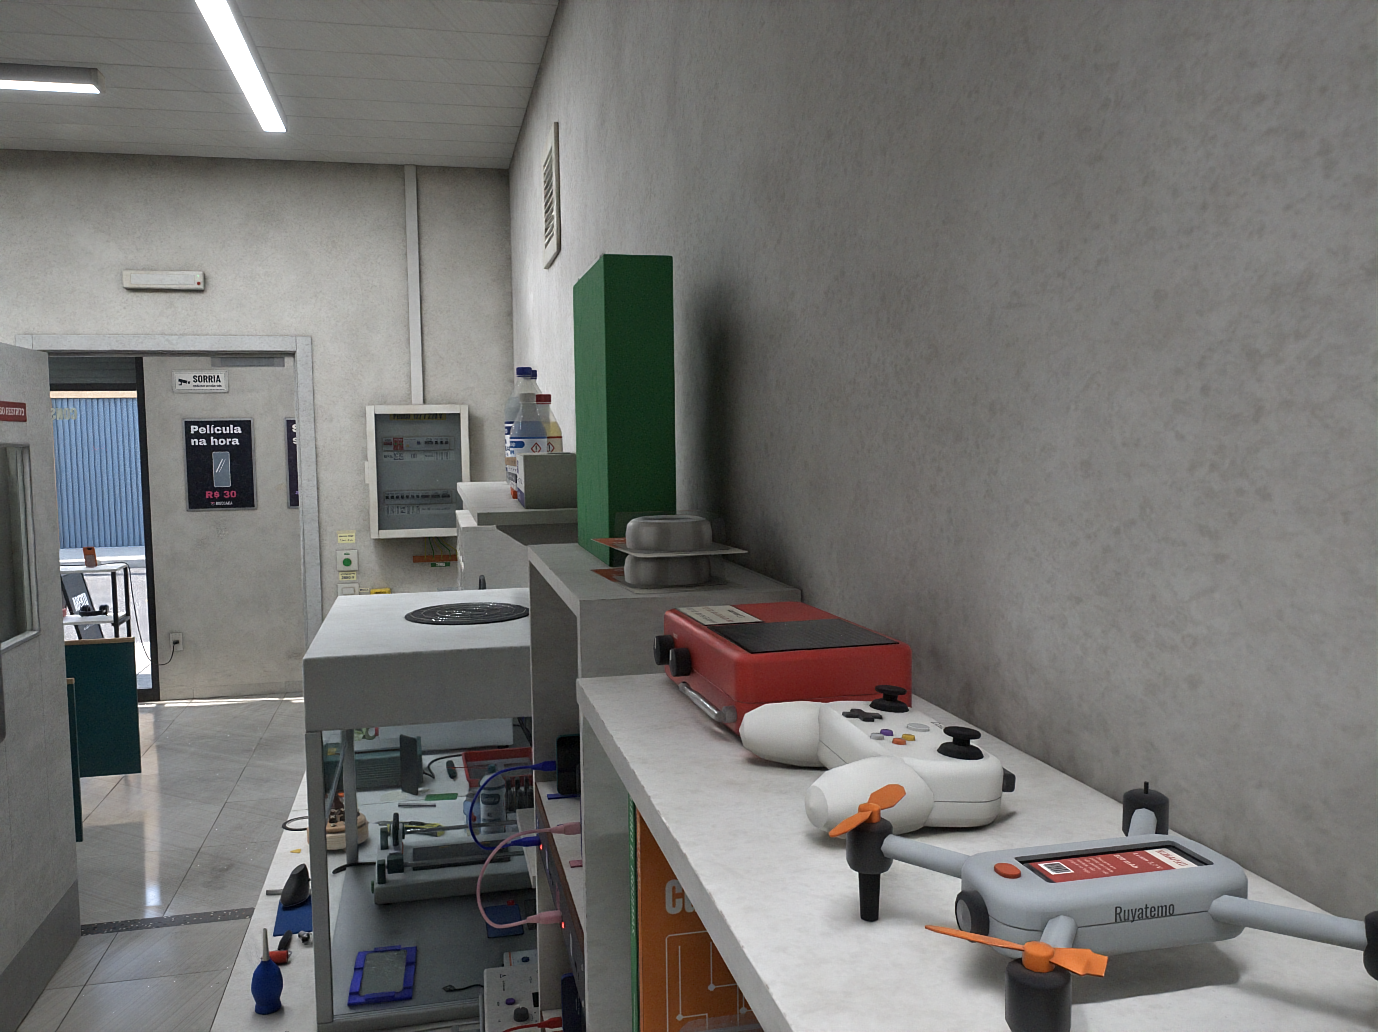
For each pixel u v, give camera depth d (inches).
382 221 157.52
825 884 17.40
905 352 30.09
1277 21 16.77
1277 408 17.01
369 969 76.16
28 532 140.83
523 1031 62.28
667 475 46.69
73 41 107.34
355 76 118.83
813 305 37.07
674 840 19.53
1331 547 16.07
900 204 30.12
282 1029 70.97
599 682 31.84
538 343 126.58
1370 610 15.44
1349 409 15.68
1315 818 16.52
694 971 30.23
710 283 50.22
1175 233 19.18
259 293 154.55
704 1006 30.37
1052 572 23.31
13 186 146.76
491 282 161.53
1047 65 22.90
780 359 40.68
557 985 57.78
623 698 29.87
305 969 78.96
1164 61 19.32
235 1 97.53
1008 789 19.89
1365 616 15.52
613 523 46.32
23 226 147.36
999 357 25.18
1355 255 15.50
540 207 119.98
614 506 46.28
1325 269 16.02
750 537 45.21
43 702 142.84
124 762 214.83
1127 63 20.33
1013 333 24.55
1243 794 17.98
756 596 38.58
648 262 45.86
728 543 48.57
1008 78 24.43
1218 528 18.36
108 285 150.18
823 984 14.25
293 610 301.84
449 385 161.25
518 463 65.89
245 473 296.17
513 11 101.25
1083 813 20.45
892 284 30.79
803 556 38.85
